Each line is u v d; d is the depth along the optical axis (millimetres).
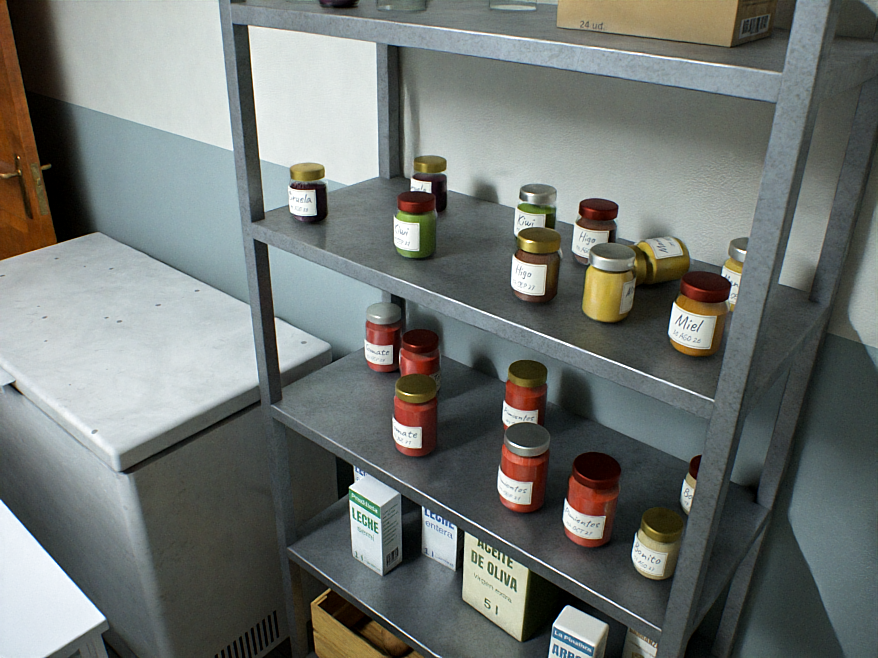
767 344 977
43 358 1704
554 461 1367
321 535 1722
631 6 872
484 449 1395
